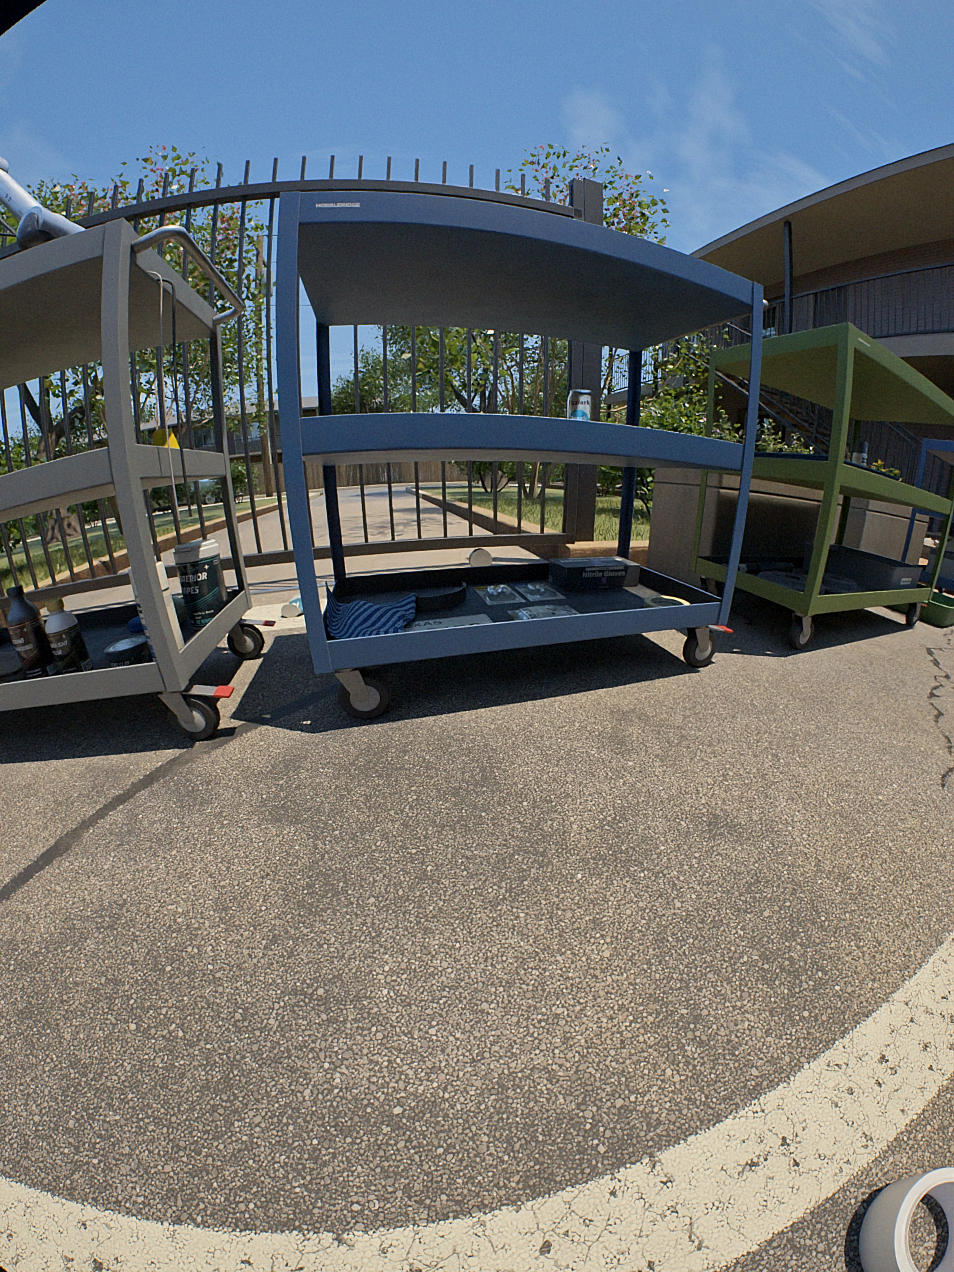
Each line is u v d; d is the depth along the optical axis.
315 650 0.623
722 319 0.688
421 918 0.391
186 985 0.278
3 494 0.356
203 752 0.620
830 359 0.803
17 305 0.285
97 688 0.519
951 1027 0.200
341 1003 0.297
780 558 1.516
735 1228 0.119
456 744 0.682
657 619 0.813
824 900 0.377
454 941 0.368
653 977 0.327
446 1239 0.130
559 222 0.463
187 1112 0.174
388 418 0.526
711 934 0.363
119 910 0.329
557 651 1.040
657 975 0.328
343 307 0.677
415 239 0.456
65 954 0.258
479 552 1.771
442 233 0.445
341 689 0.700
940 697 0.789
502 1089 0.239
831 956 0.313
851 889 0.382
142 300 0.441
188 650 0.611
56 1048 0.171
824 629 1.235
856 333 0.671
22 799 0.434
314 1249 0.108
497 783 0.595
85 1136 0.118
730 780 0.588
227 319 0.657
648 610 0.797
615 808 0.546
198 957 0.308
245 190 0.877
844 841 0.451
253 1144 0.169
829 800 0.527
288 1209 0.131
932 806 0.477
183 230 0.345
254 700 0.790
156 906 0.348
